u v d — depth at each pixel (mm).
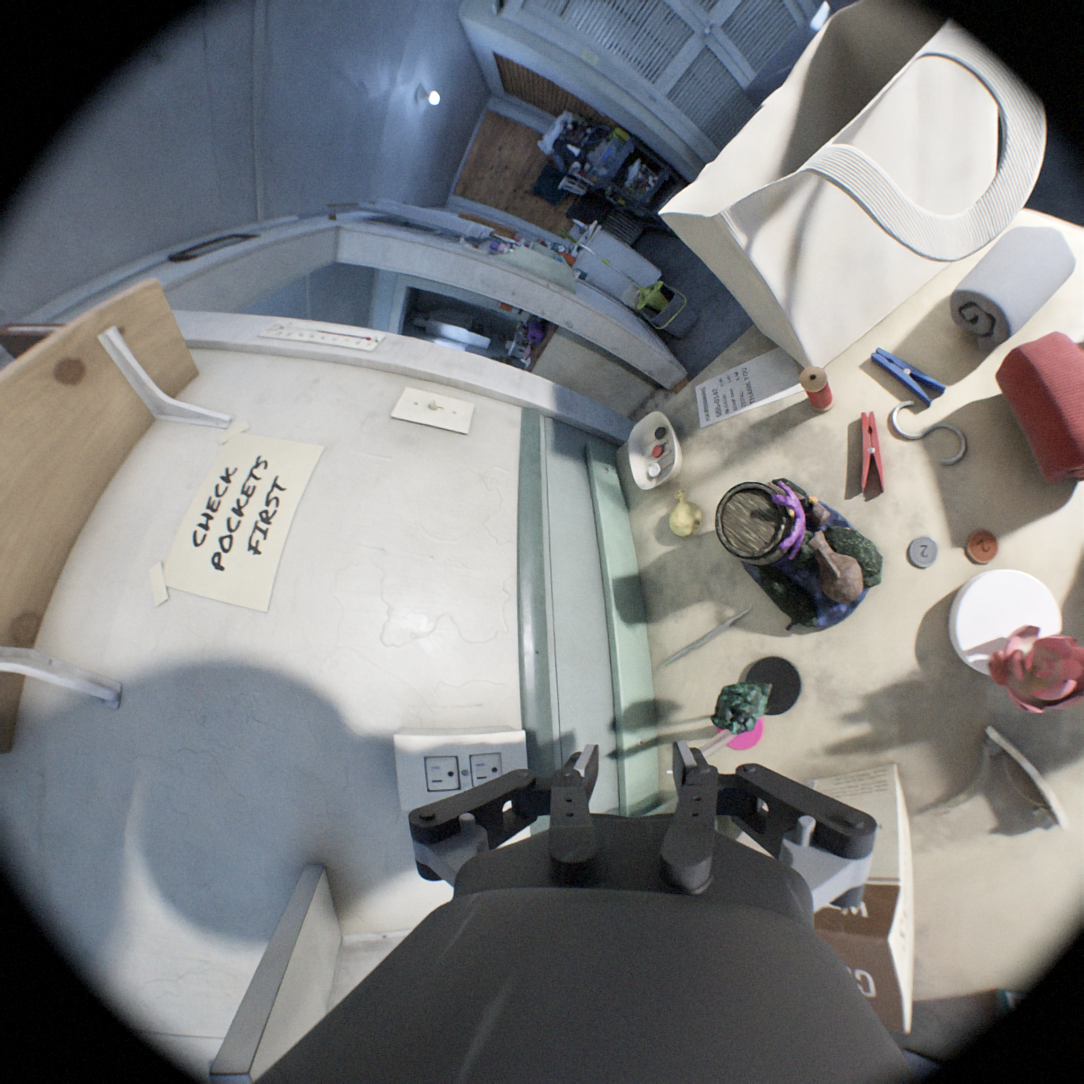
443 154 750
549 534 353
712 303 1175
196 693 79
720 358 281
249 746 93
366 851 102
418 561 254
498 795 69
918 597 87
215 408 149
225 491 147
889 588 110
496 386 393
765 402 226
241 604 135
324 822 98
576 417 464
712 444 296
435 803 57
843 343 127
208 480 135
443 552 272
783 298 113
